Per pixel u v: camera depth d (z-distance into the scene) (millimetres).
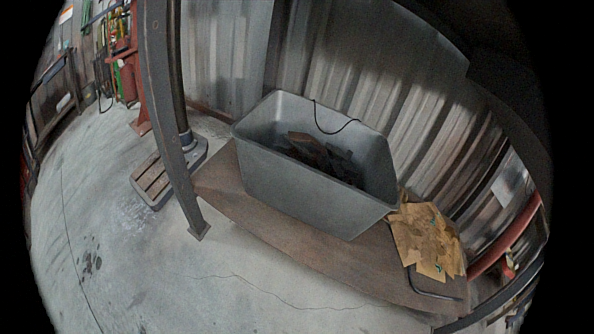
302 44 659
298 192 400
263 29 677
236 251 597
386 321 484
